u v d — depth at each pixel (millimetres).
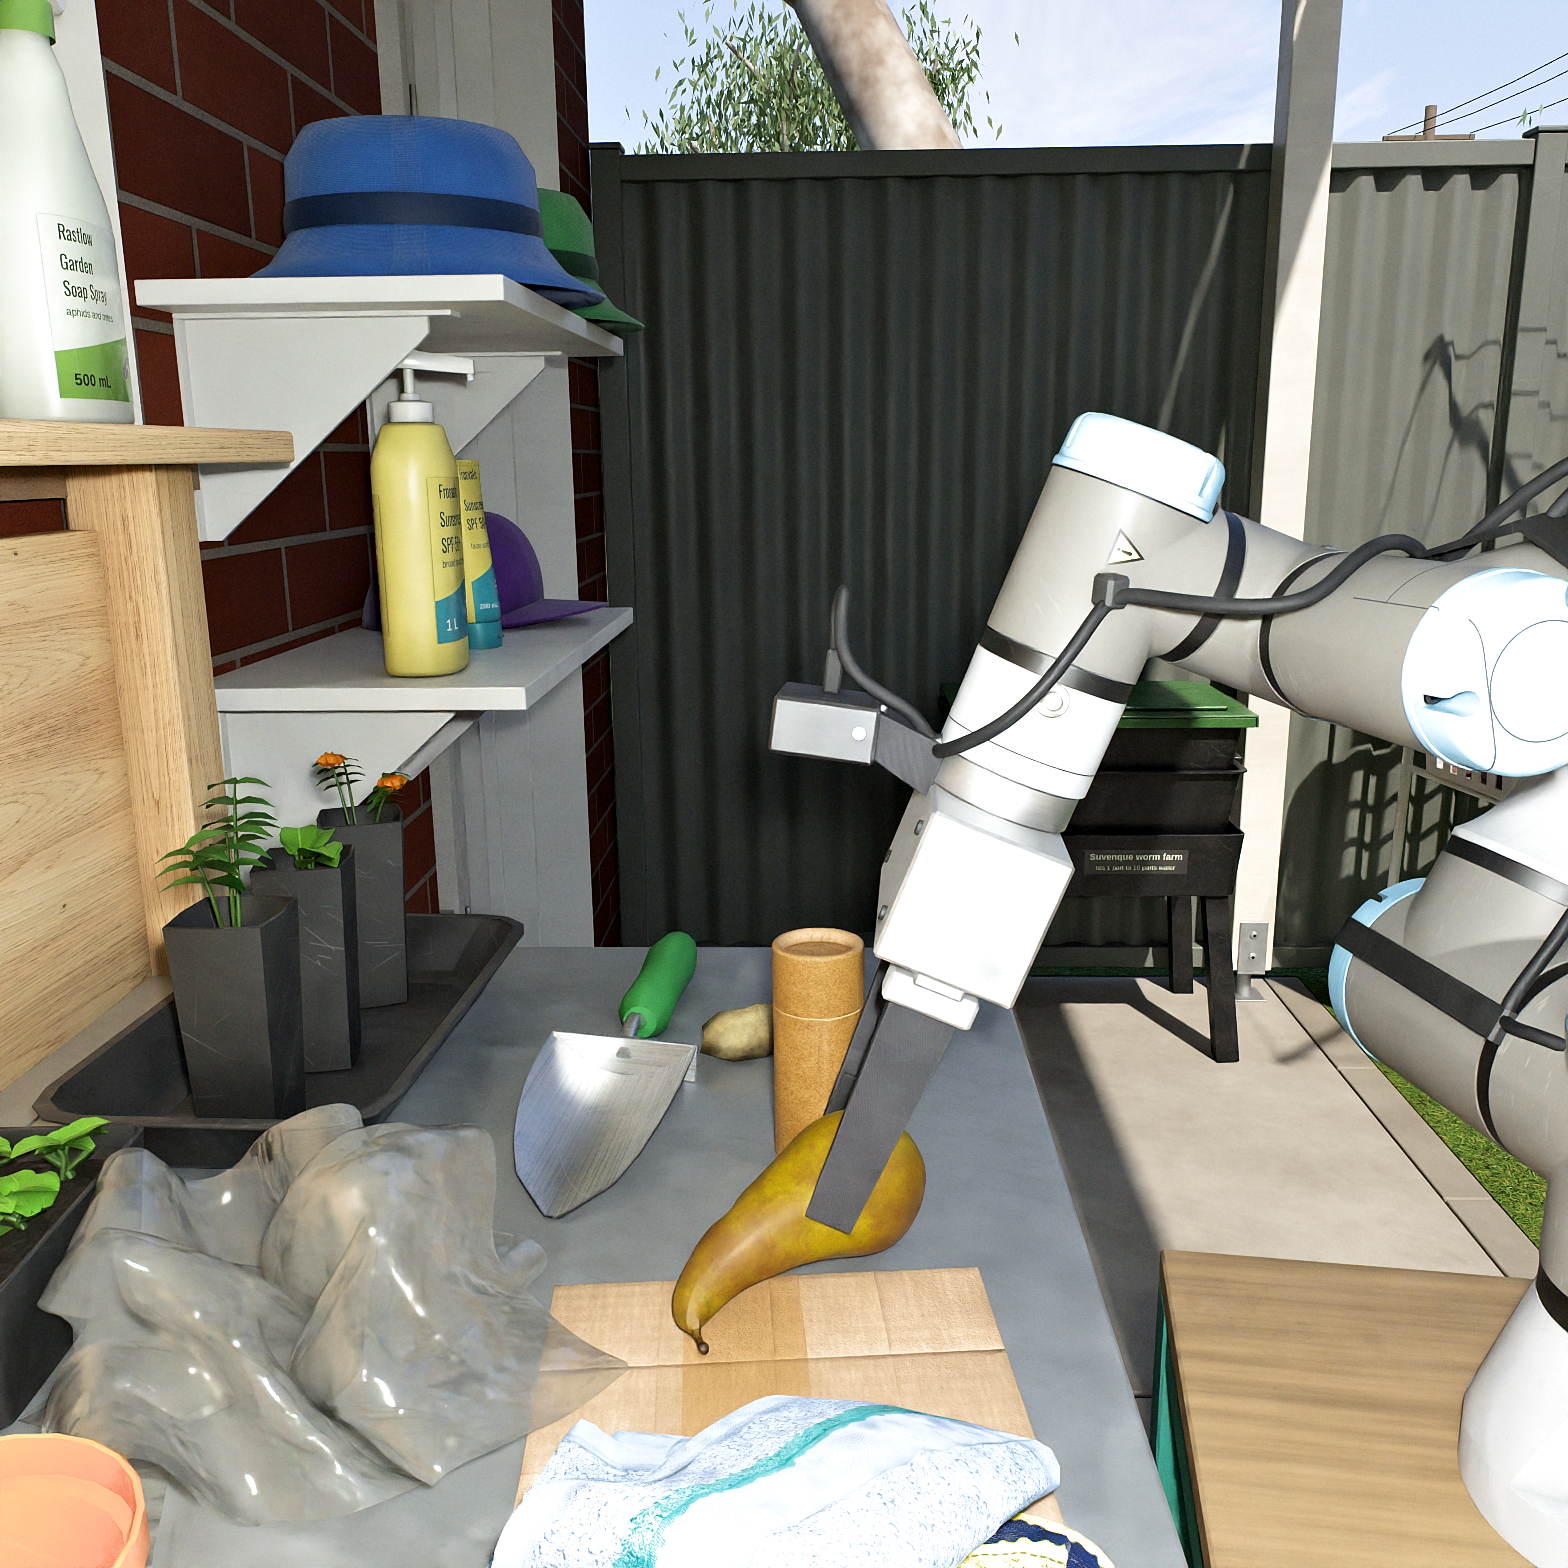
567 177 2642
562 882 2883
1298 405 2793
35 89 715
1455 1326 633
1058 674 507
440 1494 472
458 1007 786
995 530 3012
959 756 544
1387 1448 556
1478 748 420
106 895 891
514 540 1454
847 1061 635
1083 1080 2717
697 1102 756
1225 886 2725
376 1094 763
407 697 1075
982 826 512
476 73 2510
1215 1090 2668
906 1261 605
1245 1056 2817
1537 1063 511
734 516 3023
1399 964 594
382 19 2451
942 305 2888
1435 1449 555
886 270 2875
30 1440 383
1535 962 525
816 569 3041
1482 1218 2216
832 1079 671
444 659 1121
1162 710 2680
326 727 1151
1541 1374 504
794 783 3145
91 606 874
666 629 3065
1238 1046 2865
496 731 2792
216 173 1146
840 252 2870
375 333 1077
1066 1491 470
